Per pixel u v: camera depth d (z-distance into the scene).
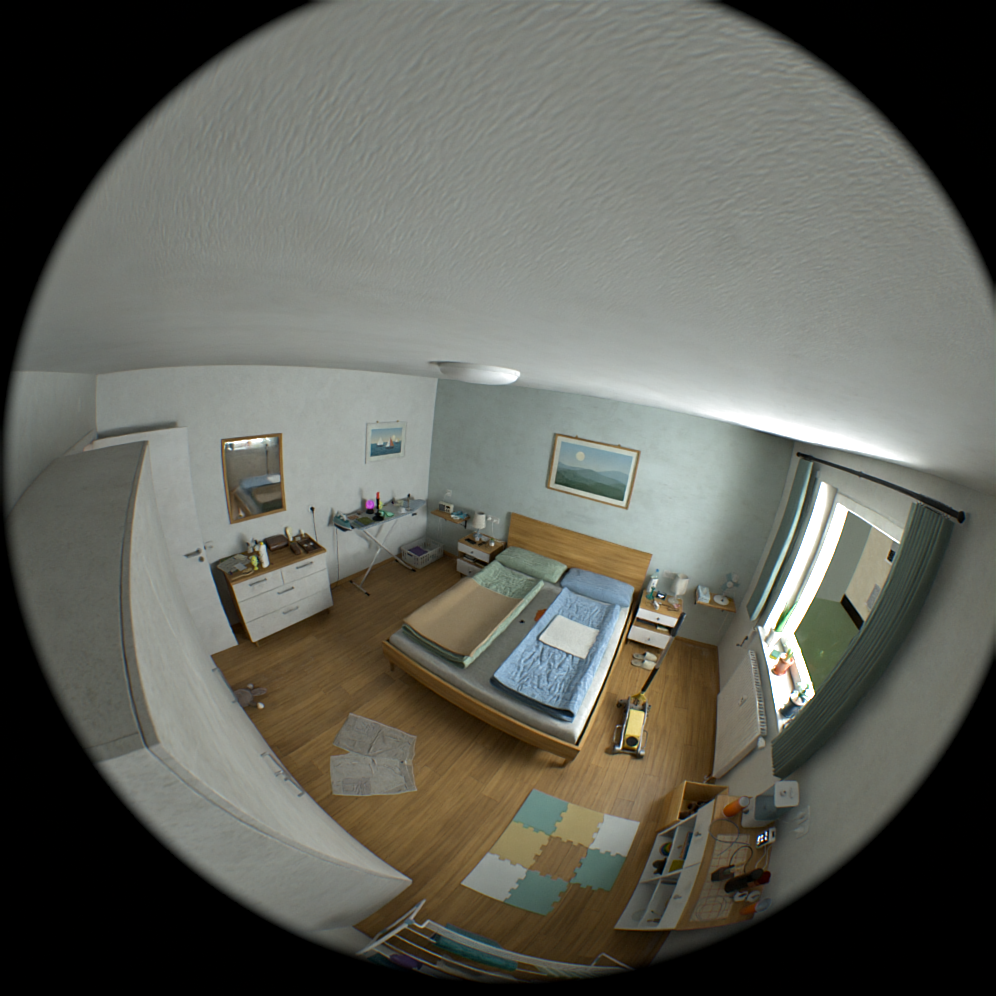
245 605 1.820
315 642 2.289
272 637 2.134
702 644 2.853
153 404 1.188
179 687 0.186
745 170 0.057
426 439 4.139
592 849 0.859
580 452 3.275
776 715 1.031
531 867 0.749
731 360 0.365
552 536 3.534
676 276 0.179
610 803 1.219
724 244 0.117
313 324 0.488
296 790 0.607
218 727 0.264
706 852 0.403
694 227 0.113
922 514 0.439
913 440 0.269
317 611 2.535
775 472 2.347
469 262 0.221
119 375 0.842
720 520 2.677
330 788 1.033
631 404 2.955
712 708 1.974
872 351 0.131
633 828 0.980
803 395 0.402
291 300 0.312
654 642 2.756
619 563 3.201
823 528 1.586
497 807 1.199
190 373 1.428
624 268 0.190
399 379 3.460
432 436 4.214
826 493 1.557
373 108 0.050
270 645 2.034
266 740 1.156
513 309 0.359
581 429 3.241
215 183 0.056
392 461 3.683
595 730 1.887
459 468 4.070
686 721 1.883
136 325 0.214
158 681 0.123
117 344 0.265
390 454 3.619
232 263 0.160
